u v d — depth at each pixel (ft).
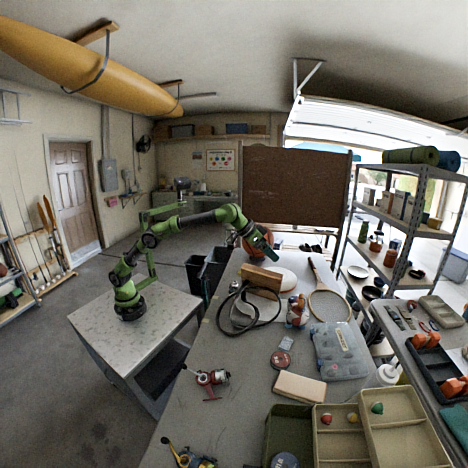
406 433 0.667
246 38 4.213
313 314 2.731
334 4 2.456
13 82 3.537
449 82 3.699
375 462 0.551
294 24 3.383
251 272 2.833
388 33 2.835
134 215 13.286
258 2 2.724
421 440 0.600
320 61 5.010
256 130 12.435
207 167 14.903
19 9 1.596
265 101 10.335
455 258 6.609
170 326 2.563
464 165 9.445
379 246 4.326
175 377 3.158
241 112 12.973
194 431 1.216
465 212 9.711
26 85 4.007
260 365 1.970
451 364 1.369
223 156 14.402
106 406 2.707
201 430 1.232
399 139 8.738
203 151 14.505
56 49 2.234
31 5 1.631
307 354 2.078
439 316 2.104
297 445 1.081
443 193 11.662
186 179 3.398
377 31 2.898
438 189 12.095
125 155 11.347
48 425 1.951
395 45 3.161
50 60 2.340
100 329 2.283
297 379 1.650
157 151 15.012
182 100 9.455
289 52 4.825
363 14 2.515
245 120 13.163
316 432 0.911
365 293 4.539
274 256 2.120
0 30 1.349
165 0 2.501
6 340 3.292
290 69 6.046
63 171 7.119
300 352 2.119
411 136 7.570
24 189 5.030
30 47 1.863
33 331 3.932
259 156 4.493
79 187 8.338
